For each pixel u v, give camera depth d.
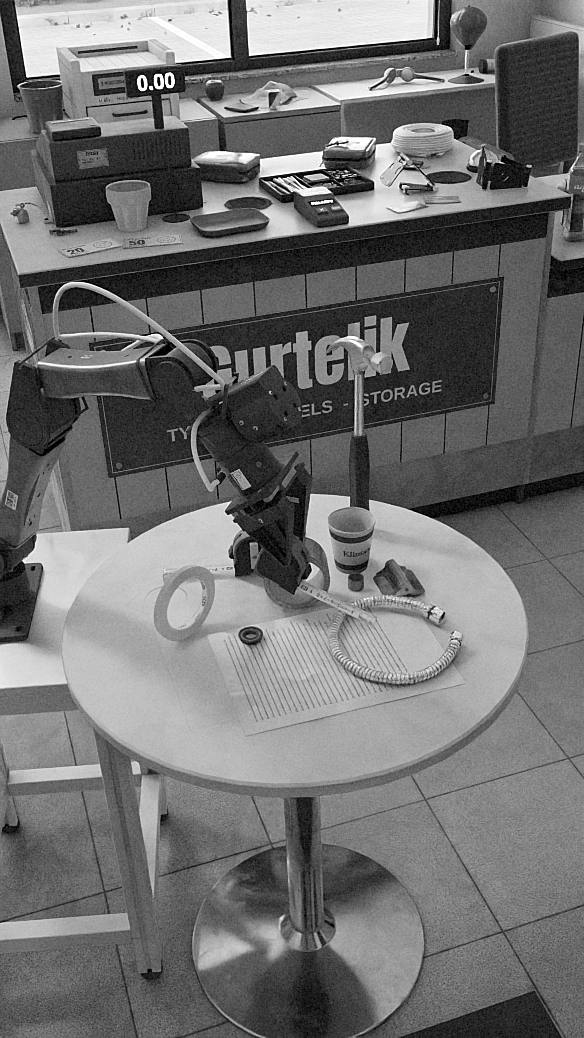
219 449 1.265
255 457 1.271
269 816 2.164
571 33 3.920
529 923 1.929
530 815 2.140
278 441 2.731
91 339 2.436
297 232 2.419
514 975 1.843
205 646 1.469
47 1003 1.833
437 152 2.918
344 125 4.581
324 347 2.635
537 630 2.632
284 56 4.462
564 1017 1.775
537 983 1.829
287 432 2.725
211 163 2.777
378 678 1.382
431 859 2.058
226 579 1.600
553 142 4.018
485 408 2.889
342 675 1.405
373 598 1.513
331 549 1.657
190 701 1.376
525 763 2.260
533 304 2.768
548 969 1.850
